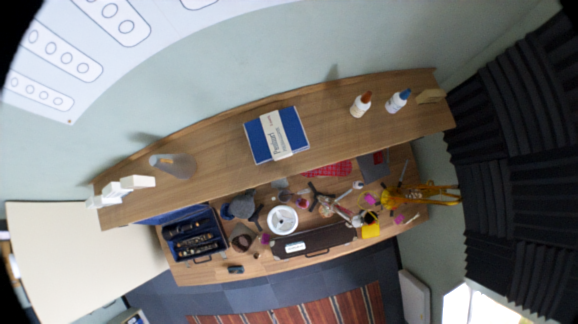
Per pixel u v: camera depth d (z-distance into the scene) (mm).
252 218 832
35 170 142
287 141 433
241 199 787
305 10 206
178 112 360
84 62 102
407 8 211
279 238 848
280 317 1571
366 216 769
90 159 320
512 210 376
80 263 393
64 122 150
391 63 410
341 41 297
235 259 887
